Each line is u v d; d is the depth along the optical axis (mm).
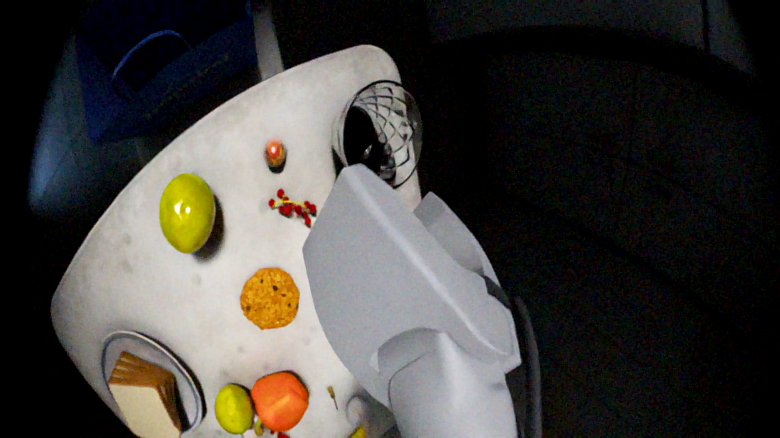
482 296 116
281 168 237
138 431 120
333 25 731
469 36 783
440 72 1091
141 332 156
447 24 821
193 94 257
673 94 341
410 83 1022
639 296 607
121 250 124
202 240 165
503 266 958
